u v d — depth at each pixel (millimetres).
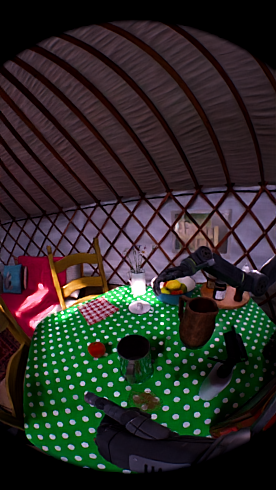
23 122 571
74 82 371
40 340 378
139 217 2039
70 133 884
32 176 1317
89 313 599
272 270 326
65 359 318
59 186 1638
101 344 364
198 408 134
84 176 1545
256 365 182
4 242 2005
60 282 1429
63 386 209
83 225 2353
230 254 1358
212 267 401
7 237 2035
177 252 1835
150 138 927
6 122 441
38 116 581
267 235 930
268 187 826
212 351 317
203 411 120
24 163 1077
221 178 1146
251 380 143
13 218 2002
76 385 225
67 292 912
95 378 263
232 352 270
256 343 264
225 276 392
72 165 1325
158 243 1933
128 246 2221
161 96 508
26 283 1524
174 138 848
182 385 224
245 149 647
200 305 409
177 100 509
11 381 135
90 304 679
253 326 348
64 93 452
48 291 1464
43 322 494
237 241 1236
